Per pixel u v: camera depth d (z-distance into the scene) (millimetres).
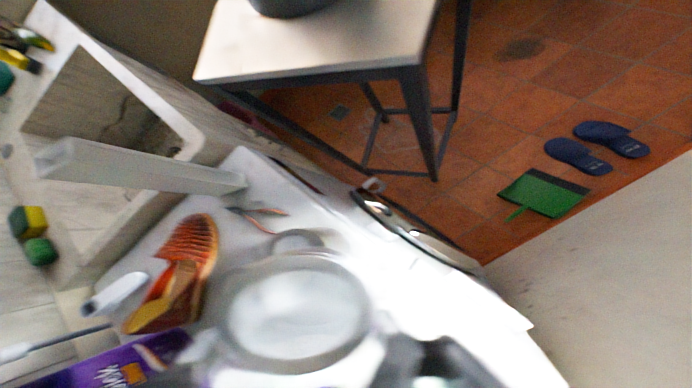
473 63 1070
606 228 568
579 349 298
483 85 1041
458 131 1058
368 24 261
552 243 687
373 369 76
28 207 503
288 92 1456
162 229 404
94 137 754
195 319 337
